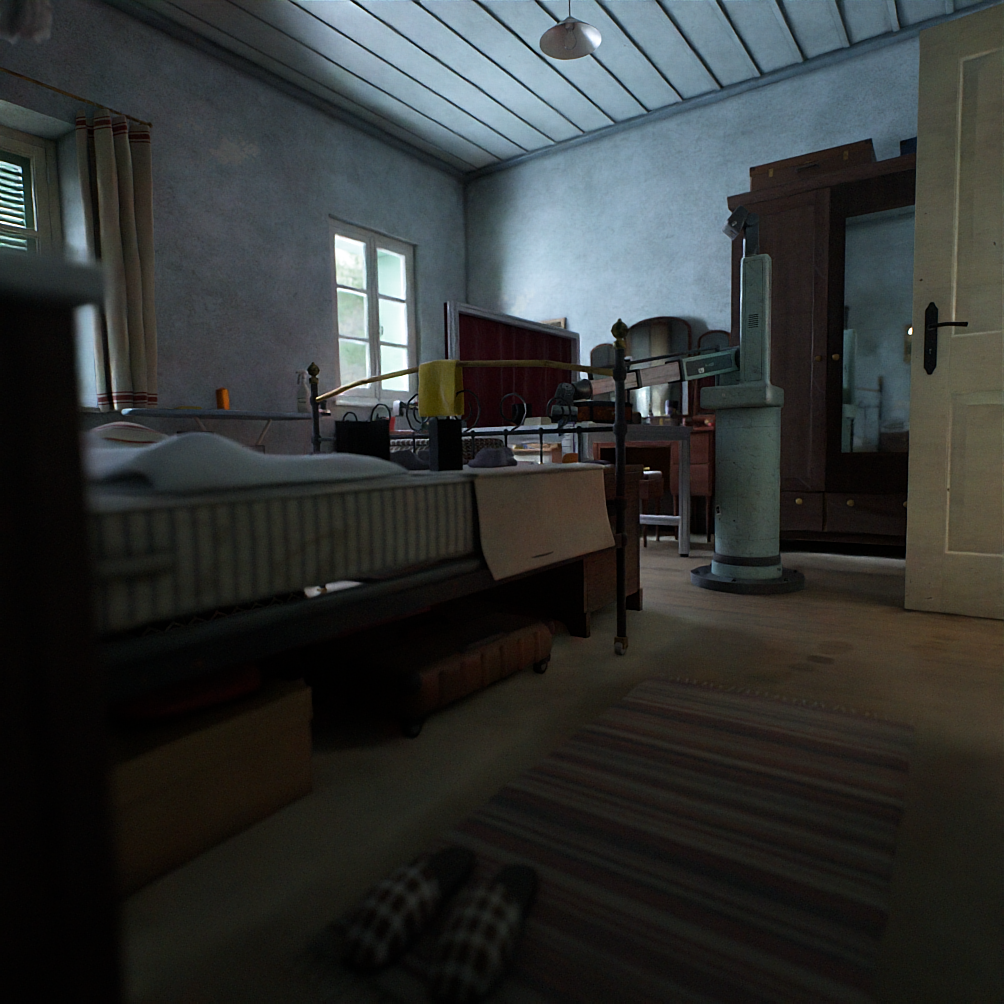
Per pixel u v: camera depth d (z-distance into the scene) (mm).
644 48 3872
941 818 1106
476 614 1927
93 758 381
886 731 1428
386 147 4936
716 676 1802
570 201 5109
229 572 969
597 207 4981
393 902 843
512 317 3479
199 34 3659
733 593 2793
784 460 3777
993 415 2256
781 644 2075
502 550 1473
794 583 2784
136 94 3481
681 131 4575
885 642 2074
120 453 1096
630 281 4873
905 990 762
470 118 4628
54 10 3166
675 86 4290
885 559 3514
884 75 3867
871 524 3543
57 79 3185
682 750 1360
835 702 1606
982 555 2302
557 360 3944
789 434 3752
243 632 970
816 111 4086
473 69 4051
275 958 830
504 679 1811
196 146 3753
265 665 1708
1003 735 1408
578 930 860
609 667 1891
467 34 3708
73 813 373
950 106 2263
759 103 4272
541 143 5057
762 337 2678
